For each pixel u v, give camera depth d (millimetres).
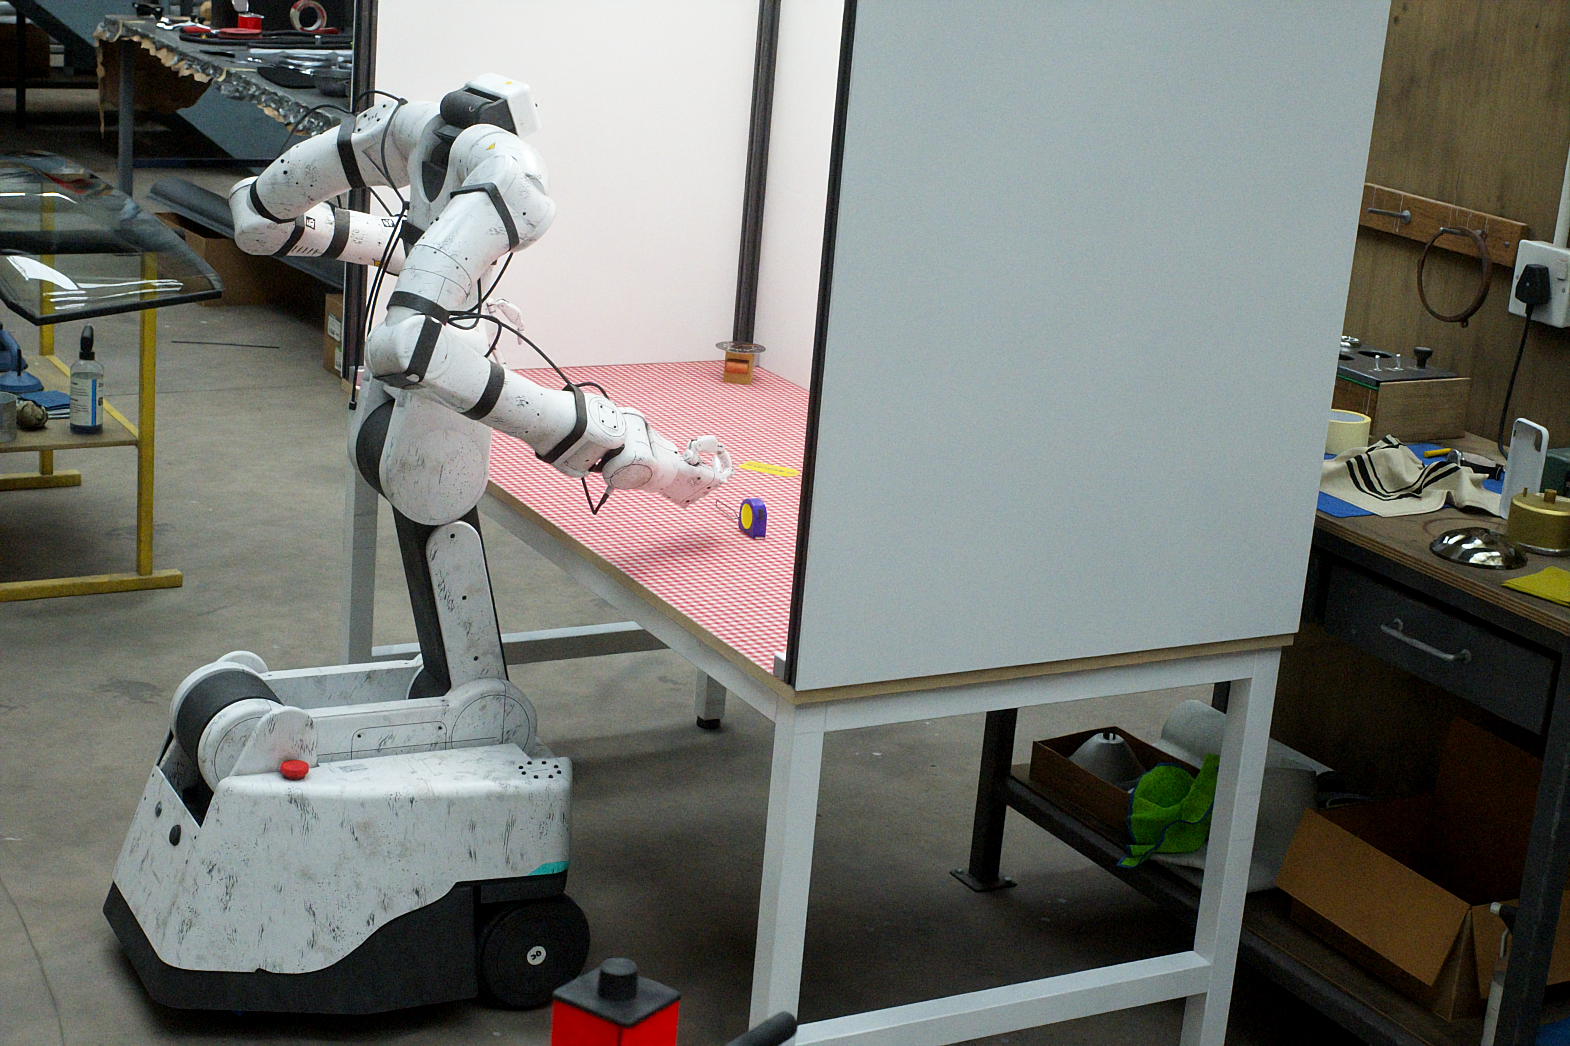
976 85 3092
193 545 5922
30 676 5053
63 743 4746
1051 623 3388
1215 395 3415
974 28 3068
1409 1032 3640
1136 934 4343
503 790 3758
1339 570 3644
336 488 6453
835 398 3121
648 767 4870
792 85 4718
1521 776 3884
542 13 4541
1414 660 3528
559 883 3829
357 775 3740
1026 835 4709
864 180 3053
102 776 4616
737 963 4115
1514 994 3405
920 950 4216
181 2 11556
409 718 3833
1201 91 3260
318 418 7078
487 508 4052
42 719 4848
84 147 10971
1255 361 3432
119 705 4947
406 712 3828
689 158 4765
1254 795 3685
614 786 4768
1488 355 4146
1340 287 3468
